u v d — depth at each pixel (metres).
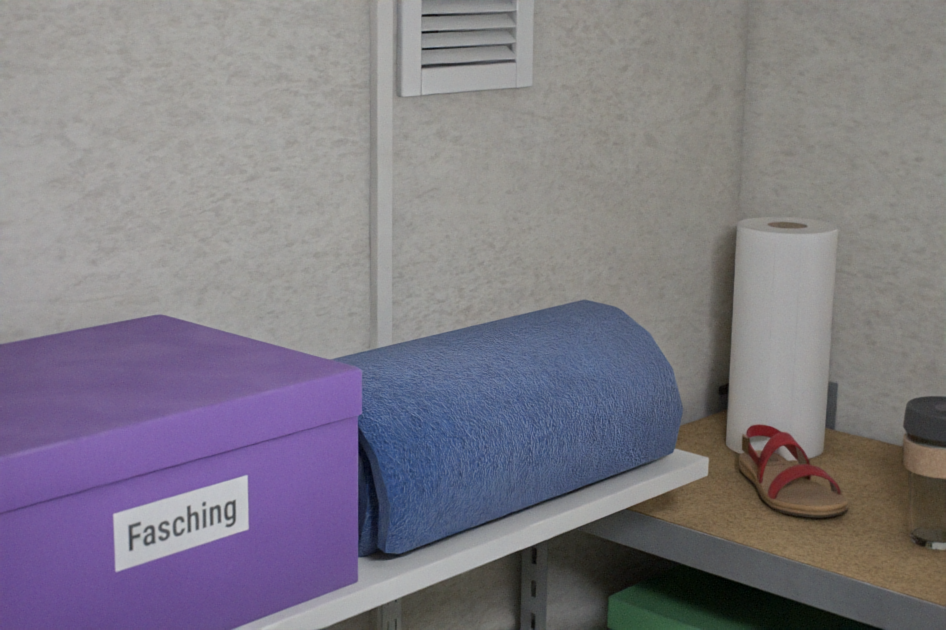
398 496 1.228
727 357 2.043
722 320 2.020
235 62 1.386
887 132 1.854
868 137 1.871
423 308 1.611
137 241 1.341
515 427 1.327
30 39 1.236
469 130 1.619
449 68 1.571
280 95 1.430
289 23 1.424
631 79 1.803
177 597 1.086
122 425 1.032
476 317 1.673
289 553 1.157
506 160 1.668
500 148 1.658
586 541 1.881
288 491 1.147
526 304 1.730
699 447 1.854
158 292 1.365
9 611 0.989
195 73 1.357
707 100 1.919
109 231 1.318
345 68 1.482
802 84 1.920
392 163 1.546
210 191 1.389
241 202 1.416
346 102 1.490
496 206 1.668
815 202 1.932
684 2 1.854
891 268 1.877
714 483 1.730
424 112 1.568
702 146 1.927
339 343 1.533
